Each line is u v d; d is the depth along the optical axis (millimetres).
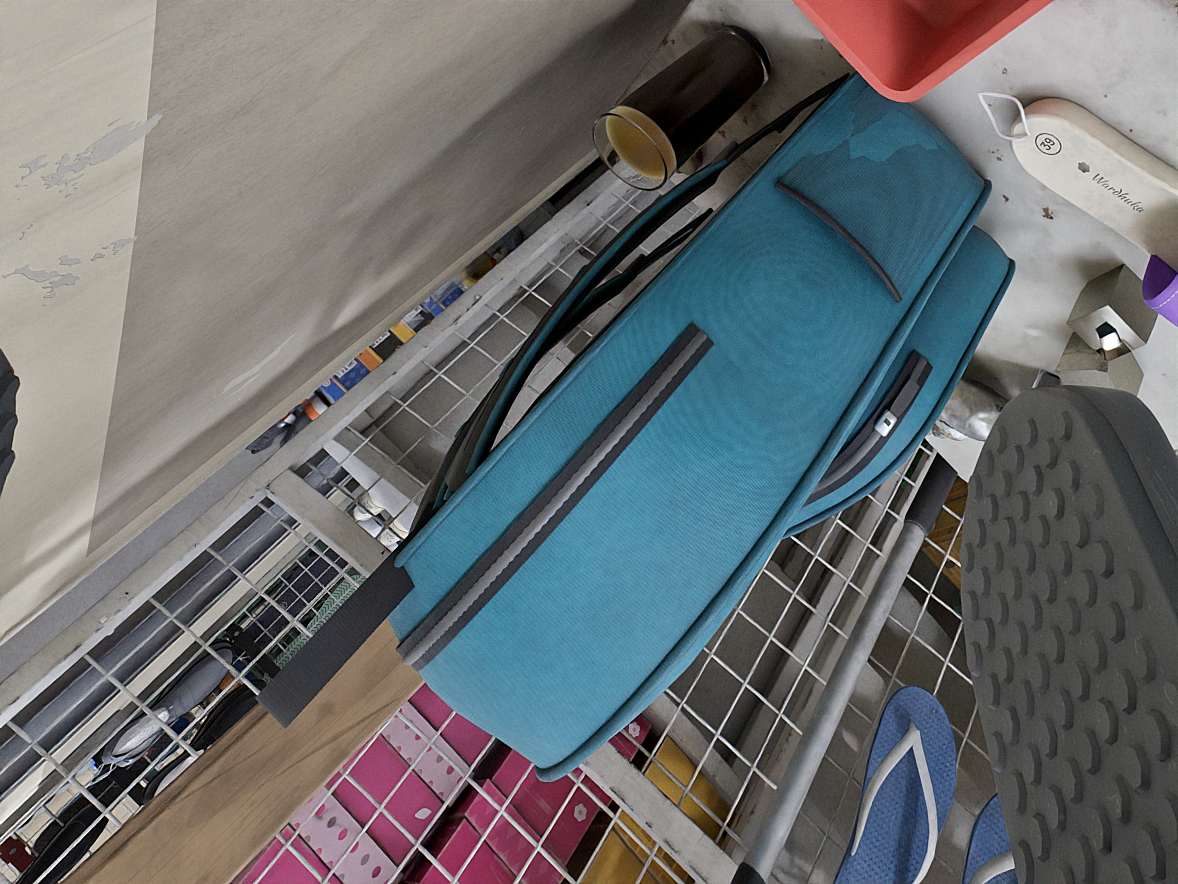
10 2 275
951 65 594
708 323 522
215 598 3133
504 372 540
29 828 5903
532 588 471
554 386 487
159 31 335
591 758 1028
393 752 1056
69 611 3040
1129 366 739
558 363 1456
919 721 1093
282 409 1158
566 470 474
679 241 819
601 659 474
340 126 538
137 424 725
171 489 1031
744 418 504
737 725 1346
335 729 656
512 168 1054
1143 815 83
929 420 592
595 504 473
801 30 753
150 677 3672
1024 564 104
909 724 1087
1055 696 95
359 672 674
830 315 557
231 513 1103
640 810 1011
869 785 1024
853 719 1427
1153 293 640
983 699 108
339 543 1104
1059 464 102
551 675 476
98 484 783
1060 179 671
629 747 1134
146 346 596
